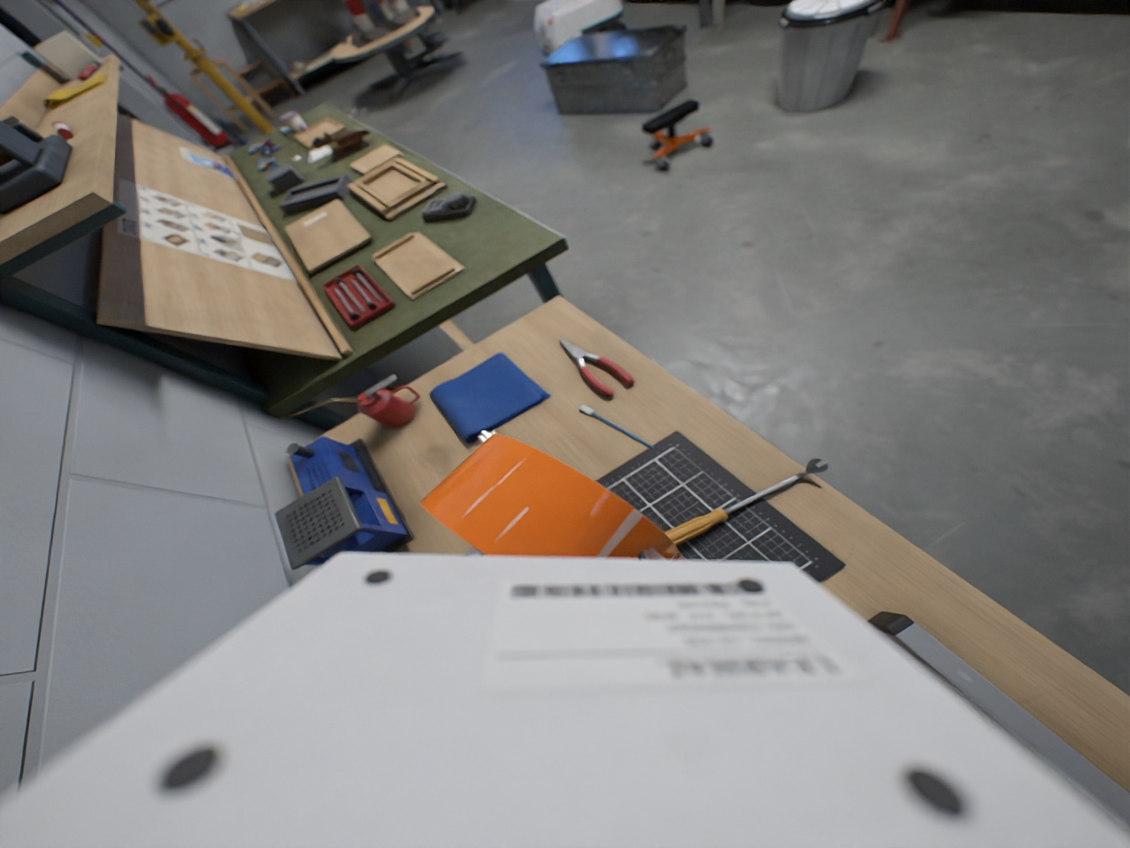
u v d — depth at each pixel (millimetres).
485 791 50
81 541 374
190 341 782
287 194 1246
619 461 542
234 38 4919
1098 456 1071
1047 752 287
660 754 56
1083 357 1204
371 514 502
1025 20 2101
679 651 77
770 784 52
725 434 523
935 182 1700
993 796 51
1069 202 1485
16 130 536
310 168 1403
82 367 530
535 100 3212
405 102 4016
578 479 166
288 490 665
